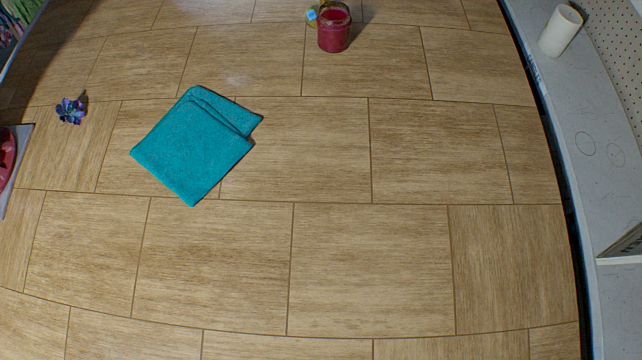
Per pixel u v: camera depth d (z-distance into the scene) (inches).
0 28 54.79
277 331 18.41
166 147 23.20
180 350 17.94
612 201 22.26
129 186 22.44
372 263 19.90
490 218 20.72
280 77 25.87
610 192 22.59
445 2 29.43
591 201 22.38
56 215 21.62
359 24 28.15
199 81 26.05
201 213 21.50
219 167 22.31
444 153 22.77
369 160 22.71
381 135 23.48
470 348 17.48
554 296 18.32
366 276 19.59
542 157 22.41
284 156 23.02
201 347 18.04
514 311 18.17
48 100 26.29
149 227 21.17
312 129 23.83
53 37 30.10
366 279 19.52
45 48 29.47
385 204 21.41
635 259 16.44
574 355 16.57
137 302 19.12
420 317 18.44
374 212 21.21
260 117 24.39
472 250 19.93
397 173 22.26
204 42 27.89
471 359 17.21
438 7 29.10
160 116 24.80
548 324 17.62
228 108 24.59
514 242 19.97
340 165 22.63
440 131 23.50
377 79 25.54
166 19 29.57
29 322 18.27
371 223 20.93
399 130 23.61
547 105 26.91
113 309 18.91
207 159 22.68
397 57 26.45
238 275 19.81
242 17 29.03
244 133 23.50
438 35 27.50
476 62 26.19
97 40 29.11
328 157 22.89
